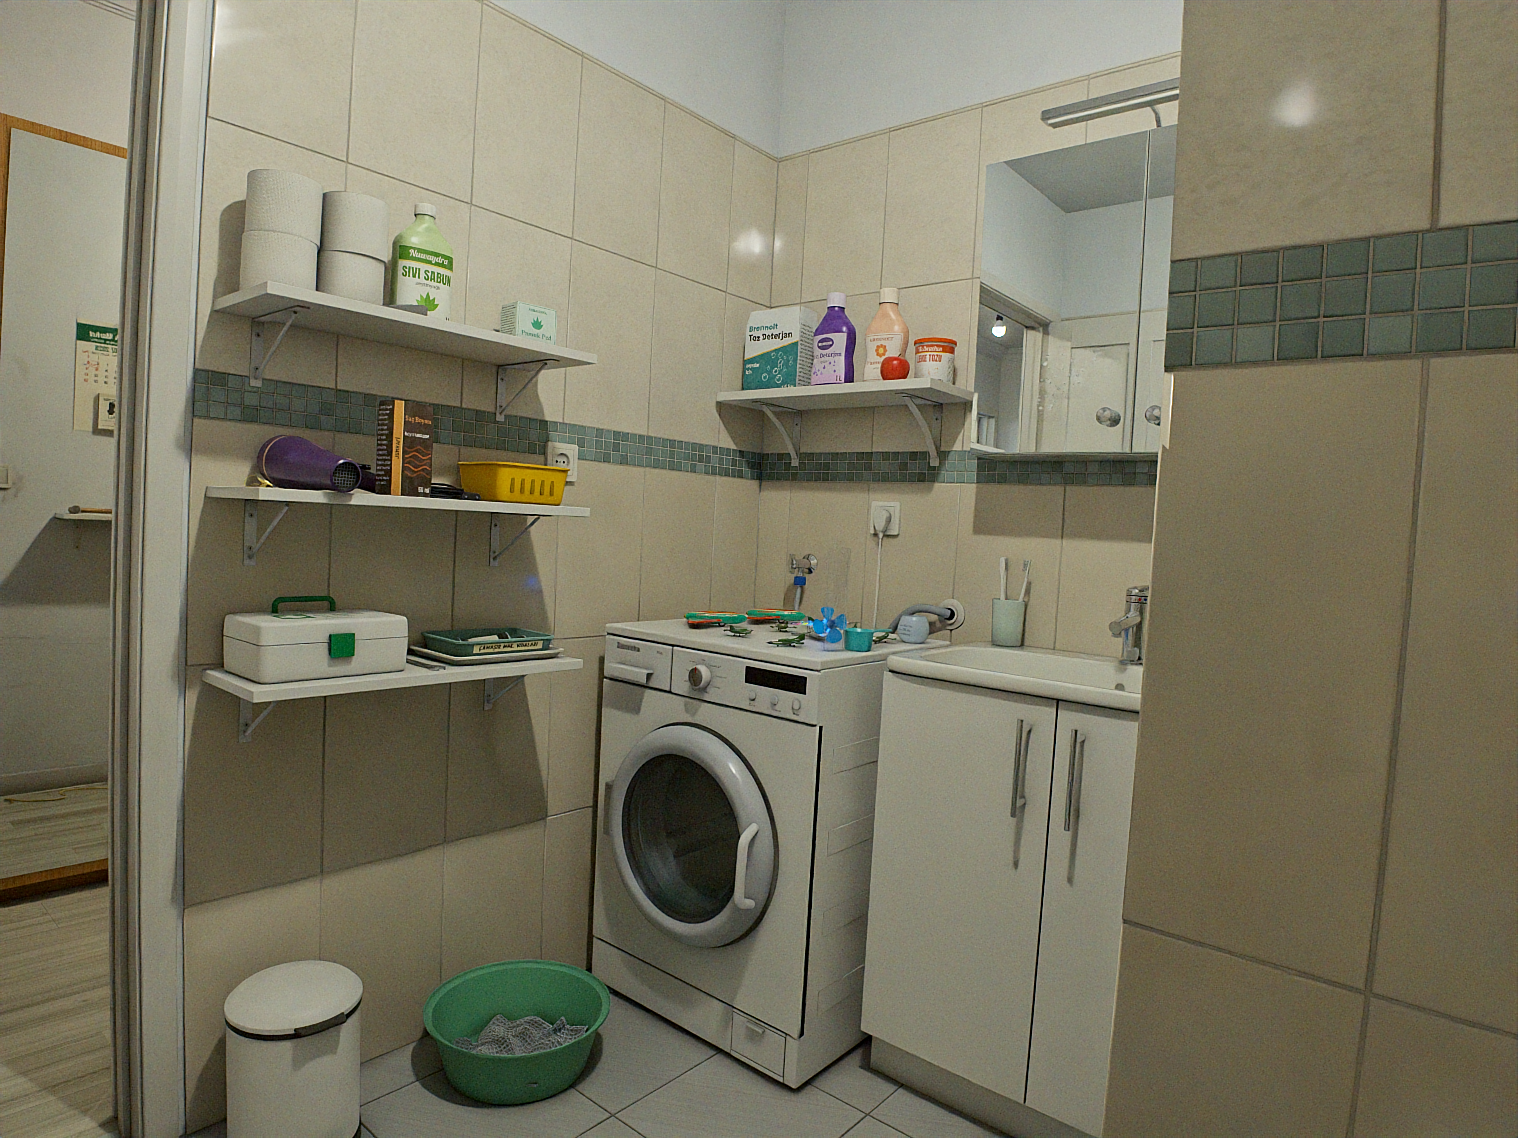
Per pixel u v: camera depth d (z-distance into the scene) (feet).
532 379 5.801
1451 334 1.723
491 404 5.996
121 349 4.691
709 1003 5.991
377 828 5.574
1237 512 1.980
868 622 7.447
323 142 5.018
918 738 5.477
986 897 5.183
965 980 5.265
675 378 7.285
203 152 4.575
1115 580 6.152
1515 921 1.651
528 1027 5.886
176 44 4.399
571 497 6.566
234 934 4.944
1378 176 1.799
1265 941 1.935
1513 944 1.652
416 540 5.651
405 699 5.667
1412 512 1.771
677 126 7.101
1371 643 1.814
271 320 4.835
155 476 4.494
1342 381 1.848
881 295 6.892
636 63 6.762
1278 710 1.925
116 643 4.623
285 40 4.811
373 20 5.176
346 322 4.806
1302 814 1.892
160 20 4.404
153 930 4.609
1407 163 1.766
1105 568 6.196
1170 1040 2.060
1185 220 2.045
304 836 5.222
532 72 6.038
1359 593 1.828
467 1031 5.924
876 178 7.401
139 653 4.525
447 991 5.839
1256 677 1.953
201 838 4.784
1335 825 1.852
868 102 7.477
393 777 5.637
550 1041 5.692
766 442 8.153
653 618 7.286
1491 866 1.677
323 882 5.327
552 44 6.143
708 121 7.361
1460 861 1.710
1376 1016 1.797
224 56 4.585
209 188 4.590
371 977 5.601
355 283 4.809
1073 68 6.349
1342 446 1.848
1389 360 1.795
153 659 4.541
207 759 4.786
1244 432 1.970
